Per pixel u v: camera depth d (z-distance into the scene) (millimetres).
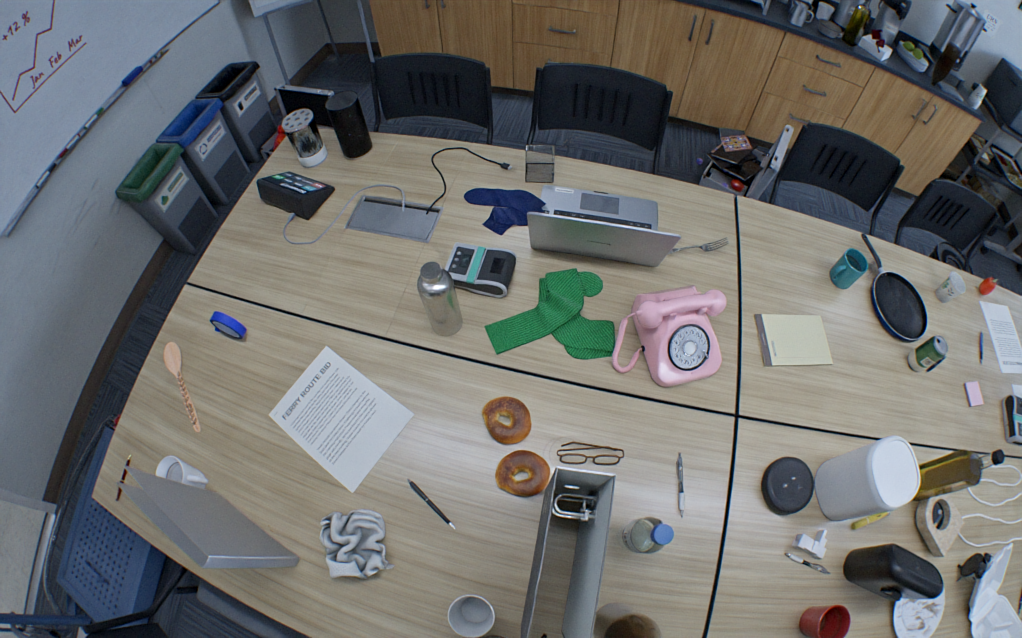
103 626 567
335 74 2861
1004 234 2194
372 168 1291
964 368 935
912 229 2157
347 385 957
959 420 860
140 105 1604
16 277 1131
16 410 1159
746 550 768
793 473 808
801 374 955
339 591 739
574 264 1110
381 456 881
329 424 912
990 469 775
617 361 959
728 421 908
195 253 2068
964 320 1015
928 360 878
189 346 1000
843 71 1752
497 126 2480
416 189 1241
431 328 1026
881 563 603
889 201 2266
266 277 1102
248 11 2077
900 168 1191
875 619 647
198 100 1900
